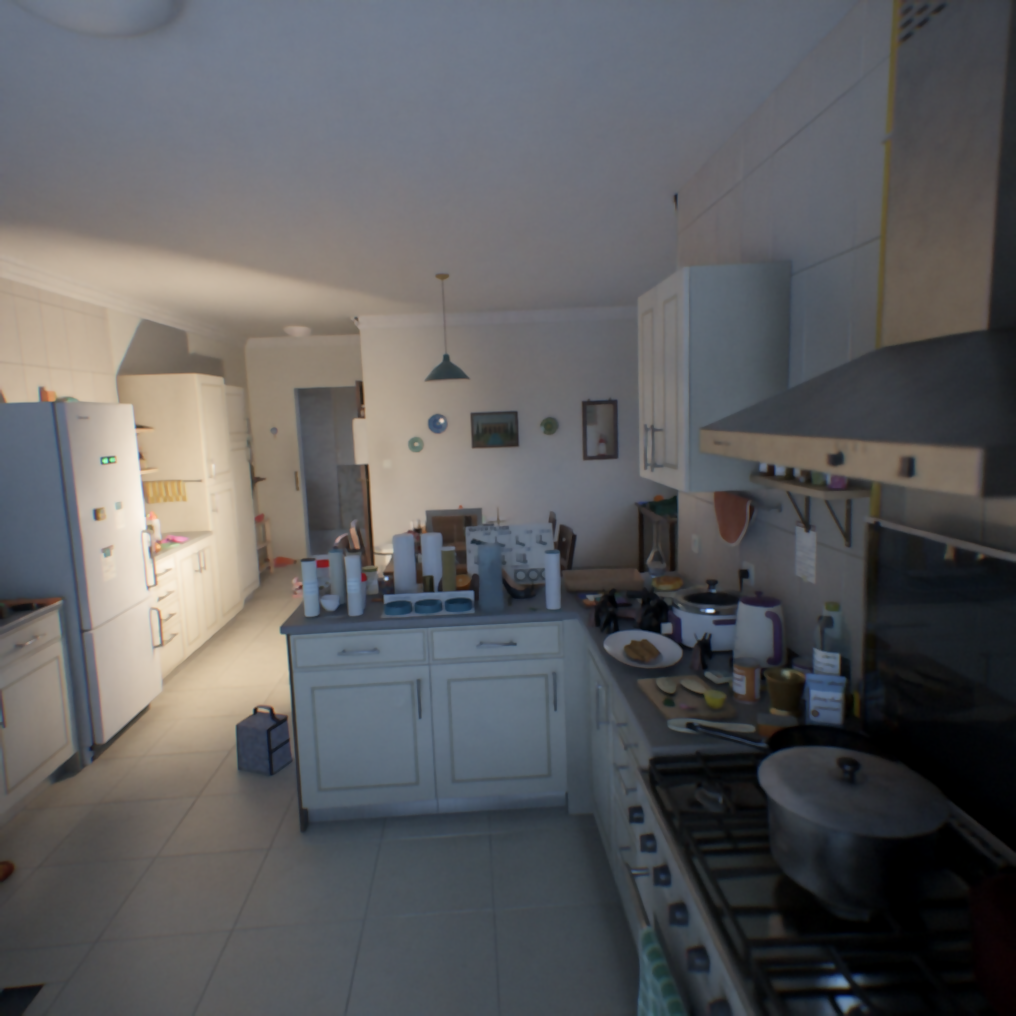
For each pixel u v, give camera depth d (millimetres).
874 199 1761
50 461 3519
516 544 3409
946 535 1410
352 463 10965
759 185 2414
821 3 1815
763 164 2378
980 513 1443
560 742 3007
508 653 2947
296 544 8833
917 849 1170
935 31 1154
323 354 8546
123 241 3833
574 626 2957
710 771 1636
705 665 2246
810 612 2174
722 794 1555
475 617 2920
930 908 1258
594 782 2802
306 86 2123
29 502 3540
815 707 1798
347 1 1707
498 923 2448
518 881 2655
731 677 2123
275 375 8556
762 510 2490
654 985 1362
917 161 1202
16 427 3492
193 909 2595
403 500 7209
